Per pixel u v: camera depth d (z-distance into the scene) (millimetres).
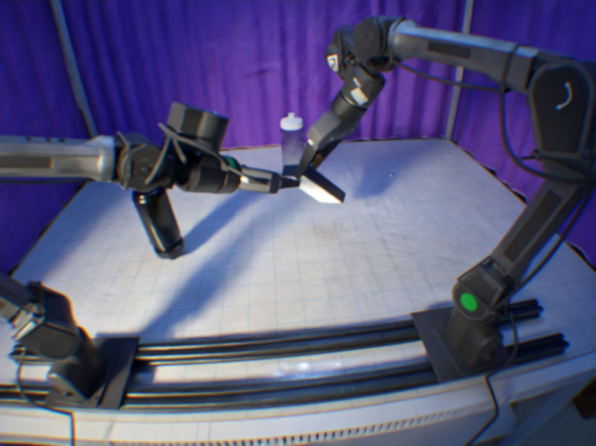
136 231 842
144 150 354
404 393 473
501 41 300
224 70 1103
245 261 736
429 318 546
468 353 456
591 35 587
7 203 711
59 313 386
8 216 713
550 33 713
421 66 1148
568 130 246
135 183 364
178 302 639
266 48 1078
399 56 413
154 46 1018
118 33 974
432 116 1272
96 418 436
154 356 503
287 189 998
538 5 726
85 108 1075
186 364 520
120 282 685
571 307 579
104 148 335
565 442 999
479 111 1105
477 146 1130
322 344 521
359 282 673
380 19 405
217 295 653
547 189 297
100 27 957
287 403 458
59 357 376
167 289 668
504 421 920
